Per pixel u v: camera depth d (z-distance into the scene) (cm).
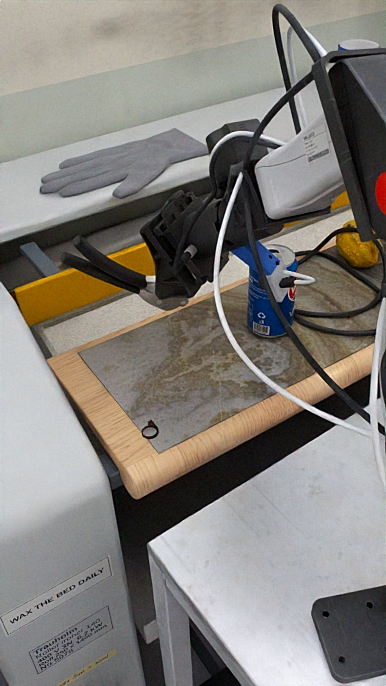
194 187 137.0
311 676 52.8
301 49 138.9
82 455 75.2
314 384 84.9
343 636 54.3
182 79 126.7
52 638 85.7
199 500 117.4
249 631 55.9
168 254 74.8
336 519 64.3
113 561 84.1
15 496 71.5
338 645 53.7
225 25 125.6
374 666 52.3
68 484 73.4
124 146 113.2
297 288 99.8
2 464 72.7
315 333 91.5
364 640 54.0
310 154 51.0
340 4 138.2
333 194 54.1
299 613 57.0
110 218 129.3
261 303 86.6
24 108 112.4
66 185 103.2
